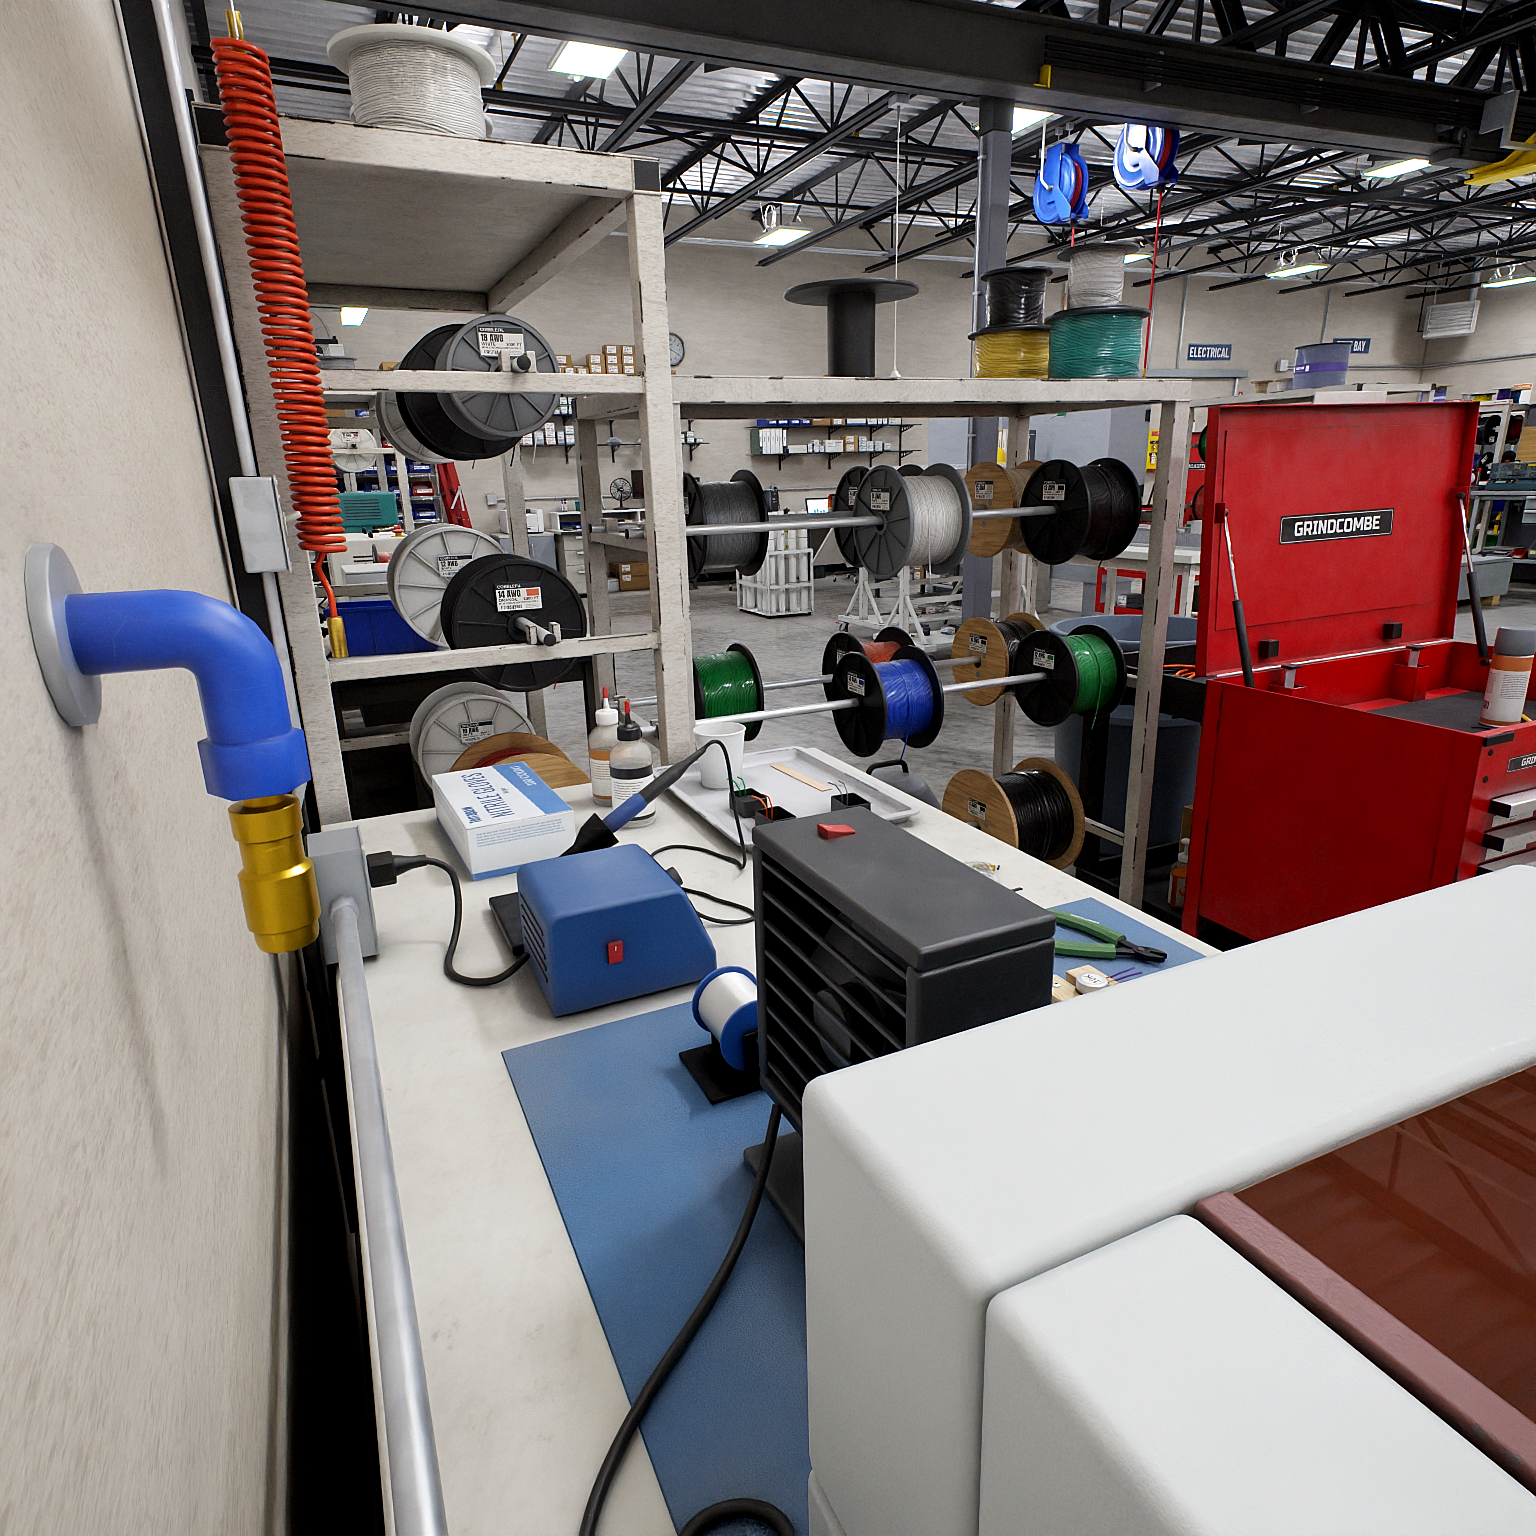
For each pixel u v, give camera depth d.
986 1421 0.249
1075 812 2.469
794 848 0.560
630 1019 0.832
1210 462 1.960
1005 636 2.470
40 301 0.396
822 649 7.540
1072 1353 0.226
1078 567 8.643
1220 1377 0.220
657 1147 0.674
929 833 1.235
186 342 1.148
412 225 1.649
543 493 11.275
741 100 8.105
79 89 0.630
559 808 1.169
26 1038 0.239
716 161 9.606
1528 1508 0.194
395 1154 0.680
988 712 5.491
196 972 0.492
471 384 1.310
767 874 0.598
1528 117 6.985
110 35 0.911
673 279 11.308
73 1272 0.248
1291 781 1.902
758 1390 0.497
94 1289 0.263
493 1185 0.647
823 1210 0.324
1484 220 13.513
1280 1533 0.189
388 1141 0.591
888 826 0.590
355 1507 0.958
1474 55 7.170
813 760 1.507
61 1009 0.269
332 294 2.134
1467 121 6.912
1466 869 1.656
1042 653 2.302
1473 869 1.665
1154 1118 0.304
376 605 2.696
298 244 1.770
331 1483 0.773
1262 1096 0.313
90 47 0.734
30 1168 0.229
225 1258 0.455
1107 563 5.078
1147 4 6.627
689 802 1.315
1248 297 14.977
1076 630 2.389
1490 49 7.080
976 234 5.843
